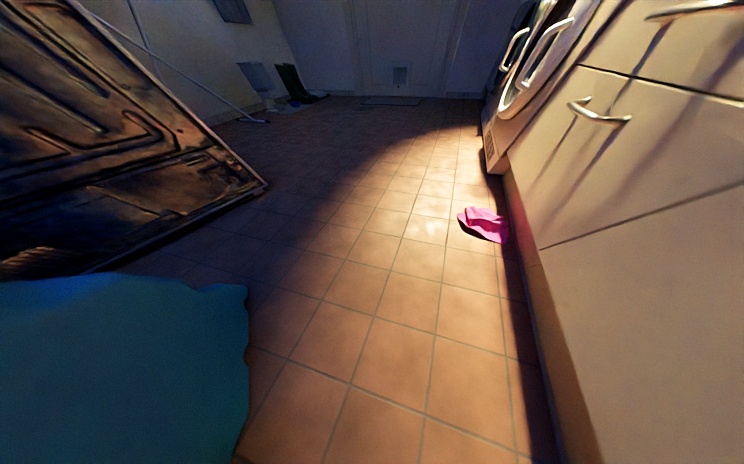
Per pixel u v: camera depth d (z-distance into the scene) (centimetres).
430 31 147.0
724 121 16.3
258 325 38.0
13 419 13.0
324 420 28.1
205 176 54.3
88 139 34.9
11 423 12.9
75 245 40.6
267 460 25.5
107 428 16.3
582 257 25.1
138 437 17.6
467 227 56.3
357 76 189.0
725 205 14.8
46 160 33.1
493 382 30.6
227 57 137.2
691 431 13.1
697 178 16.8
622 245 20.9
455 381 30.8
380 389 30.4
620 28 31.4
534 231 36.6
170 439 19.4
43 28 27.5
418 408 28.7
